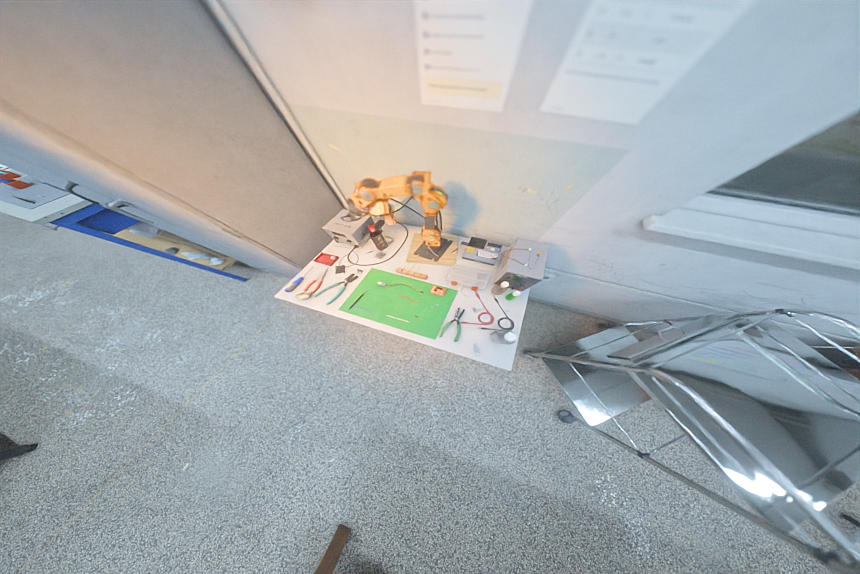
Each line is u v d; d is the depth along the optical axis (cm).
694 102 33.2
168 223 75.6
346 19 36.0
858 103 28.7
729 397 55.8
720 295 79.7
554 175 52.4
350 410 111.5
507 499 93.1
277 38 41.7
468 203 71.9
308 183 75.8
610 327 132.6
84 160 36.2
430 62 38.1
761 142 35.4
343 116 54.0
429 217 60.9
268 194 64.6
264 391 116.1
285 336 134.0
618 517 90.3
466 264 82.7
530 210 66.4
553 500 93.1
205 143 47.1
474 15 31.3
